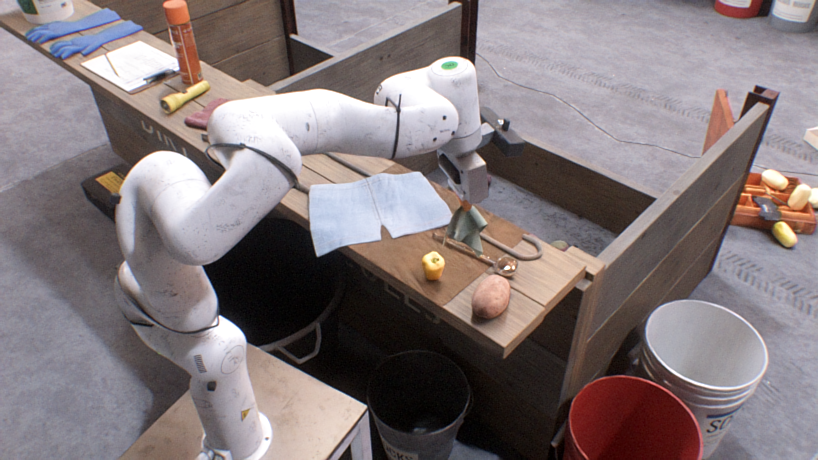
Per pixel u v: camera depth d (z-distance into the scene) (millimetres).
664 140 3178
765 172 2798
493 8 4403
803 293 2407
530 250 1469
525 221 2734
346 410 1275
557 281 1395
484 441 1967
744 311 2344
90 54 2238
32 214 2808
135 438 1989
